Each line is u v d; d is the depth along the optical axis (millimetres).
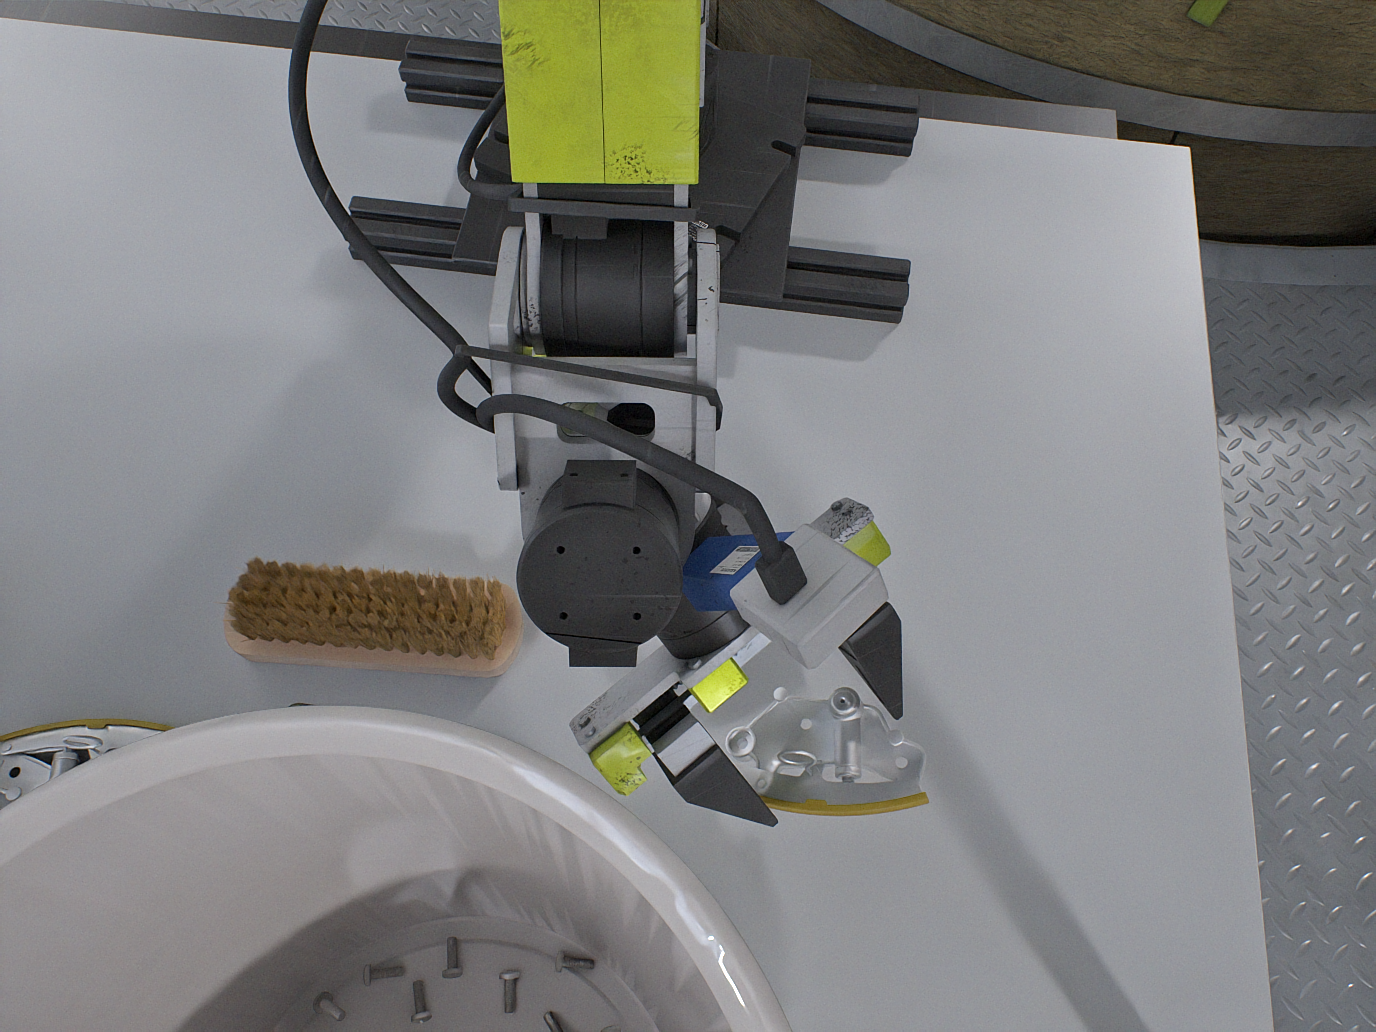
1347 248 1642
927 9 1570
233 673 574
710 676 448
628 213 378
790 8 1755
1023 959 516
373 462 632
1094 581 604
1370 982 1182
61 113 751
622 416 418
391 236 669
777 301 649
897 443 642
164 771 294
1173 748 563
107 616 587
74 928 328
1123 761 559
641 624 370
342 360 663
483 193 470
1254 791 1273
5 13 799
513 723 564
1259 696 1325
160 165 731
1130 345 676
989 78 1604
